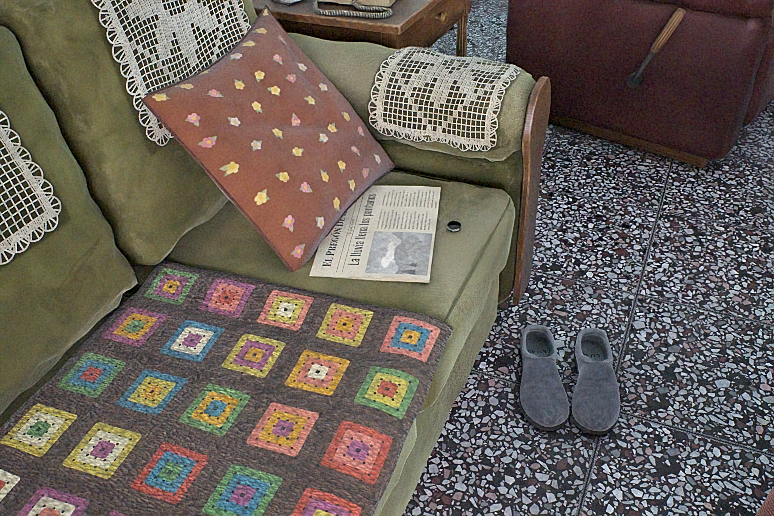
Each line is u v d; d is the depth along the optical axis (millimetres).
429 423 1277
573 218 2084
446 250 1272
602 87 2296
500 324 1745
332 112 1350
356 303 1155
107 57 1077
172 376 1048
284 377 1037
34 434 971
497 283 1568
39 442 961
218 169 1184
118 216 1158
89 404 1011
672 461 1415
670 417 1501
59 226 1020
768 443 1438
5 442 962
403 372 1034
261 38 1331
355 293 1182
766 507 678
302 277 1218
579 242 1992
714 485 1368
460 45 2142
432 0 1779
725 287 1817
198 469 917
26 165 966
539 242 1999
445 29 1969
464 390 1584
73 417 994
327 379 1030
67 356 1096
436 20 1895
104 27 1072
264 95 1266
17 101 957
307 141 1279
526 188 1489
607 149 2389
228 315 1156
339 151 1327
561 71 2365
